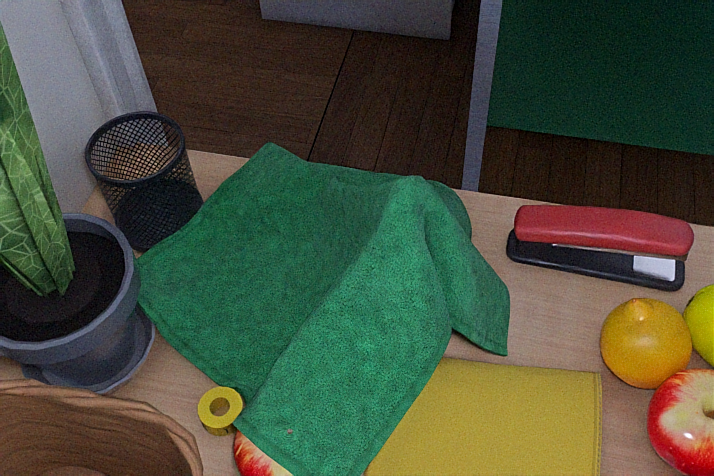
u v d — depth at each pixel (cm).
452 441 56.8
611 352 58.0
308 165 70.9
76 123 71.2
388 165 175.9
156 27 208.7
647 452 58.0
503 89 156.1
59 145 69.0
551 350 63.4
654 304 57.8
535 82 157.0
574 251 68.3
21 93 44.9
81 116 71.8
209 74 196.6
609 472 57.2
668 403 53.9
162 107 190.0
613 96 153.8
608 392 61.0
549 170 173.2
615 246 63.6
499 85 156.9
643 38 163.8
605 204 166.8
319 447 52.3
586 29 166.3
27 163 46.9
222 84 194.2
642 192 168.4
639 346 56.3
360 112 186.4
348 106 187.8
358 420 54.6
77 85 70.3
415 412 57.9
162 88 194.1
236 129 184.5
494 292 62.1
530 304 66.1
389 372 56.2
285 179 70.8
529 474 55.8
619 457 57.9
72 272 57.8
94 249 60.2
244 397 60.4
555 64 160.0
